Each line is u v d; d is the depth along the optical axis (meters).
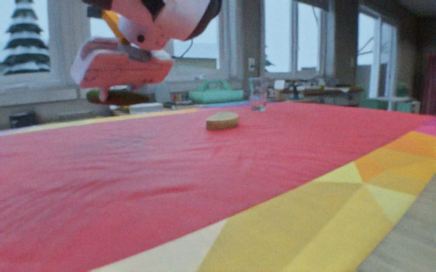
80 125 0.695
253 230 0.182
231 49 1.989
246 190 0.249
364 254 0.147
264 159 0.346
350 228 0.177
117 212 0.210
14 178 0.285
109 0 0.227
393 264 0.124
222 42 2.008
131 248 0.162
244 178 0.280
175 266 0.146
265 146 0.414
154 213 0.209
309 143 0.425
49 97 1.257
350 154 0.355
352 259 0.144
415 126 0.547
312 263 0.144
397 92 4.175
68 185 0.268
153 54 0.427
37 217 0.196
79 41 1.292
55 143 0.476
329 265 0.141
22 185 0.264
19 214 0.198
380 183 0.252
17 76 1.243
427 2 3.396
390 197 0.219
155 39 0.359
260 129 0.560
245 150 0.393
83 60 0.330
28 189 0.253
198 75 1.905
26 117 1.118
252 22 1.986
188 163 0.337
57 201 0.228
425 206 0.181
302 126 0.582
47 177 0.291
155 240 0.171
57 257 0.148
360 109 0.885
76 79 0.344
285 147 0.404
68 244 0.163
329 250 0.155
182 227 0.187
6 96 1.124
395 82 4.082
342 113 0.786
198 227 0.187
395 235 0.150
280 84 1.643
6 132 0.631
